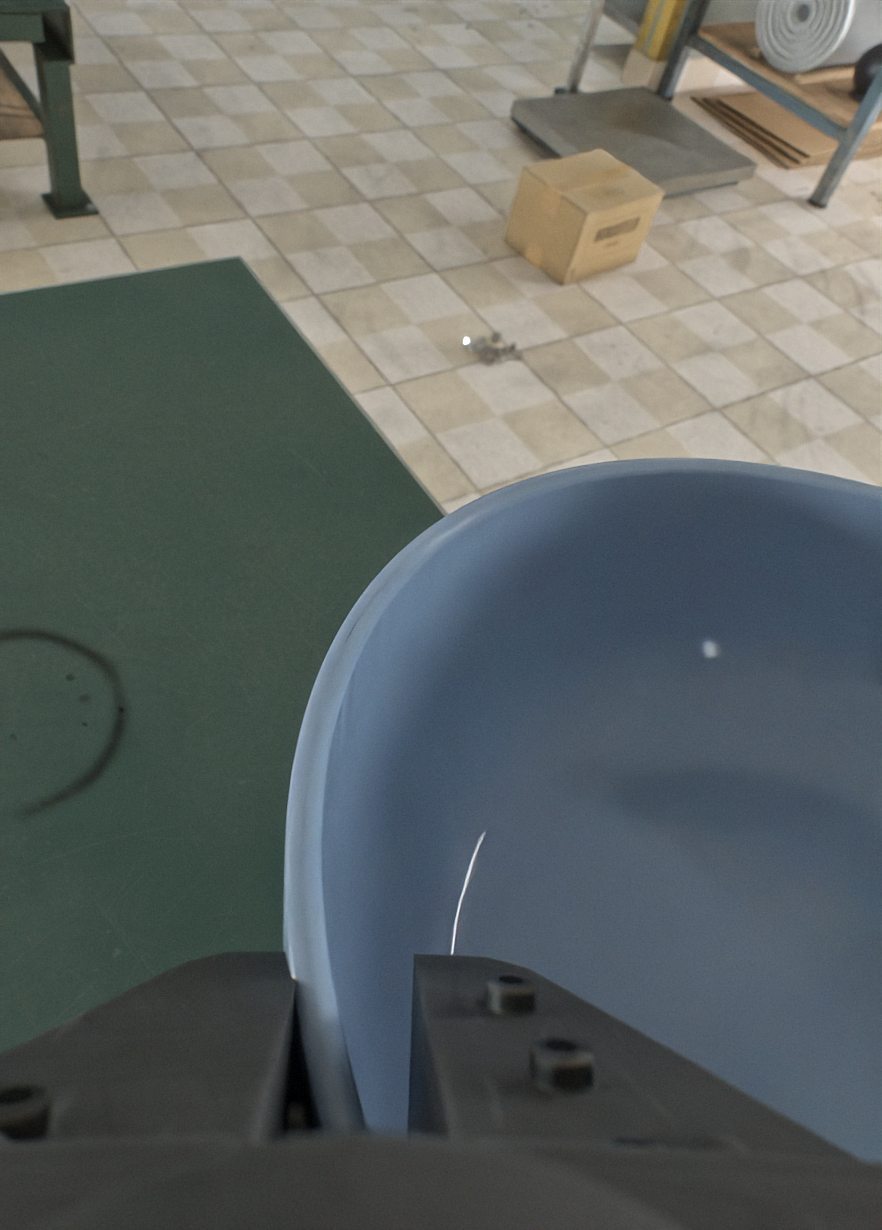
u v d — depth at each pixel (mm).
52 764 363
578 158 2211
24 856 339
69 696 383
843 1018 207
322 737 149
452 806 220
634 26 3058
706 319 2190
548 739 246
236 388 529
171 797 362
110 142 2232
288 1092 116
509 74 2957
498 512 212
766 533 258
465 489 1656
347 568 455
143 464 477
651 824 238
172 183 2163
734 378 2046
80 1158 59
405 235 2200
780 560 262
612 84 3054
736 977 210
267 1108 84
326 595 442
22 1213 53
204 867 347
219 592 432
